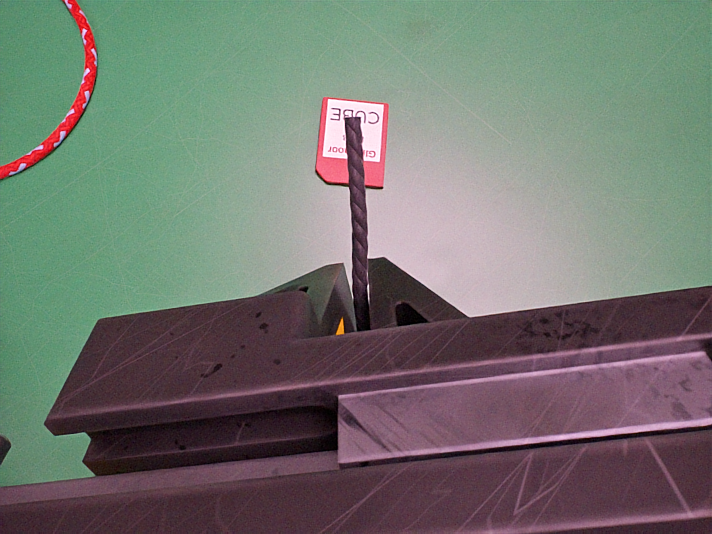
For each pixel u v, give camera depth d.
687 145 0.185
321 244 0.168
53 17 0.179
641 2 0.197
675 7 0.197
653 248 0.175
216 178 0.171
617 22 0.194
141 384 0.059
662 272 0.174
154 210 0.167
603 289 0.171
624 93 0.188
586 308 0.057
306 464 0.057
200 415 0.058
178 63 0.179
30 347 0.155
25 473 0.148
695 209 0.179
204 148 0.173
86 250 0.163
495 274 0.170
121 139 0.171
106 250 0.163
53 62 0.176
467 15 0.190
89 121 0.172
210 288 0.163
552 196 0.177
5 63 0.175
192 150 0.172
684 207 0.179
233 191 0.170
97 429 0.060
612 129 0.184
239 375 0.058
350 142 0.099
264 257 0.166
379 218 0.171
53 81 0.174
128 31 0.180
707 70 0.192
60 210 0.165
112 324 0.069
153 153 0.171
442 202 0.174
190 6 0.184
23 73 0.174
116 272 0.162
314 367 0.057
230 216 0.168
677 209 0.179
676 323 0.053
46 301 0.159
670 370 0.052
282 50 0.182
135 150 0.171
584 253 0.173
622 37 0.193
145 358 0.063
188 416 0.058
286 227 0.169
